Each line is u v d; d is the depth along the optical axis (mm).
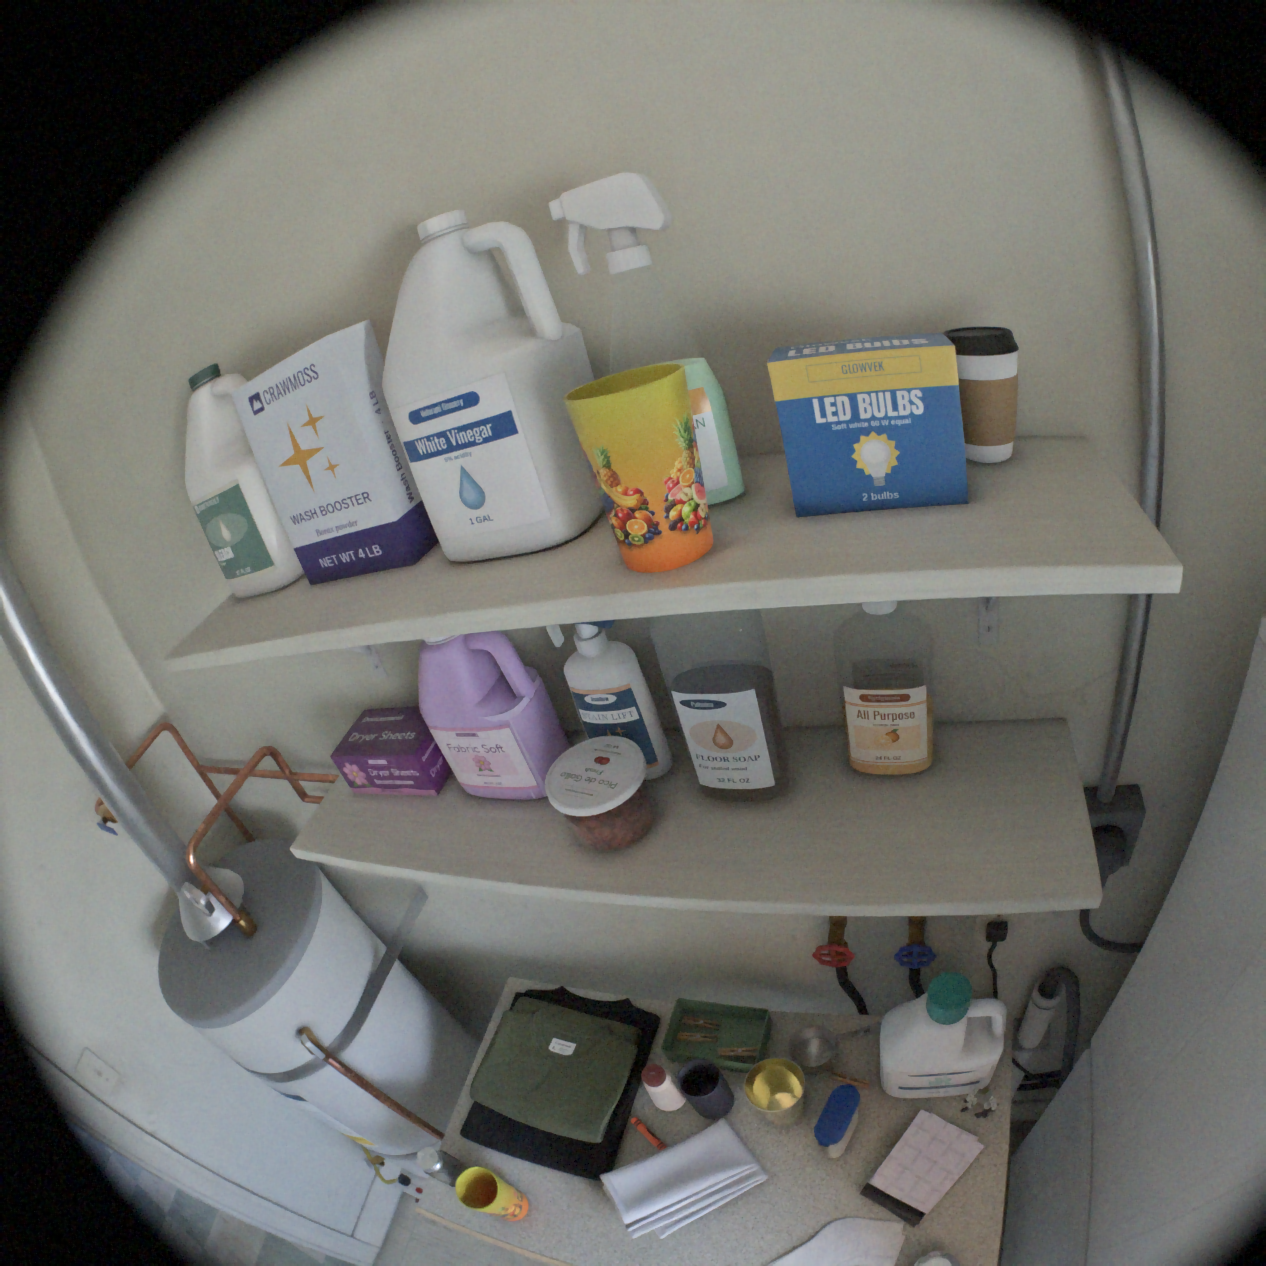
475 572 540
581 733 896
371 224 516
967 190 417
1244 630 587
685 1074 984
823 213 462
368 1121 1113
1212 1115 424
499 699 745
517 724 744
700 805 749
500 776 791
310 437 529
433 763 854
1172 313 424
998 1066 947
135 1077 925
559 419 496
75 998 832
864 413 424
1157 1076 597
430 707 752
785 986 1228
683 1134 984
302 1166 1332
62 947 834
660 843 717
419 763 826
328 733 1055
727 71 387
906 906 591
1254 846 453
